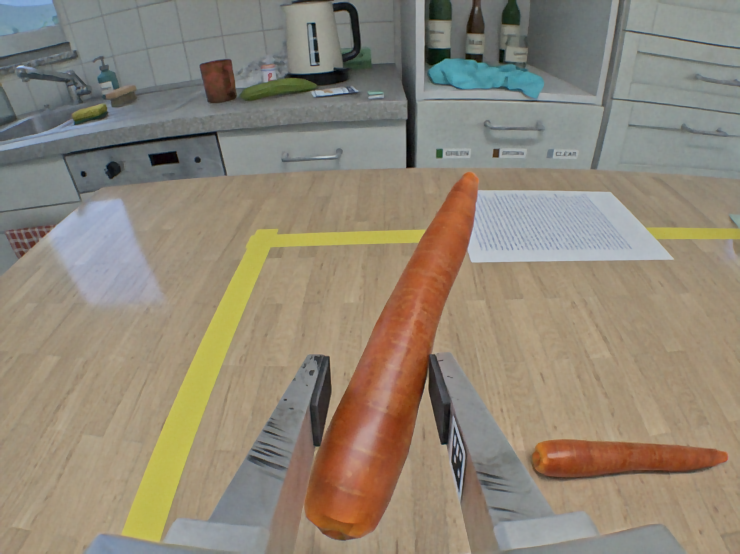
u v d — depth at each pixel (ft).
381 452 0.360
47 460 0.891
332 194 2.141
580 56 2.882
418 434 0.989
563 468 0.818
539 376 1.117
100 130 2.653
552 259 1.585
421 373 0.429
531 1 3.684
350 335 1.286
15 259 3.446
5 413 1.004
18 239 3.130
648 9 2.246
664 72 2.539
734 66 2.450
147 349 1.249
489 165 3.046
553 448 0.840
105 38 3.814
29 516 0.762
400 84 3.120
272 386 1.127
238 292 1.483
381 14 3.867
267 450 0.272
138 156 2.858
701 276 1.455
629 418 0.973
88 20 3.662
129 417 1.029
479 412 0.320
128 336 1.299
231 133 2.787
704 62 2.457
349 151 2.903
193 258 1.688
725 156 2.937
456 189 0.608
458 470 0.300
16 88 4.041
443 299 0.493
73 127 2.881
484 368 1.154
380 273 1.551
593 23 2.591
